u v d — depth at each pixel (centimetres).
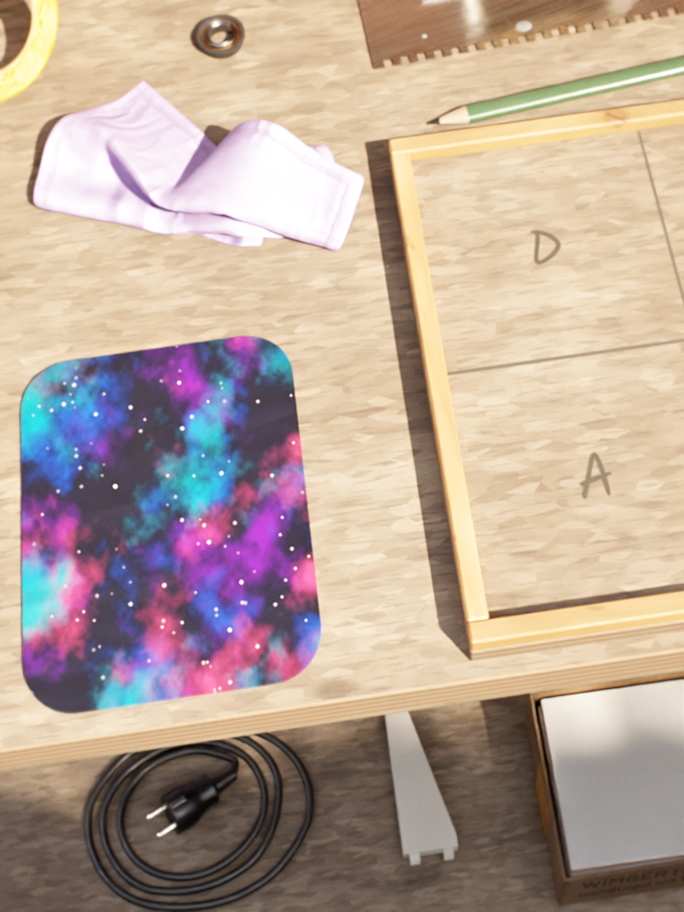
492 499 88.0
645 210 97.7
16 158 103.7
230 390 93.6
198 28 107.9
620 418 90.3
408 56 106.7
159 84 106.5
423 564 87.6
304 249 98.9
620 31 107.0
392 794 146.9
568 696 144.8
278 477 90.5
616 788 140.3
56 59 108.0
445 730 149.7
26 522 89.7
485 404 91.2
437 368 91.3
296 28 108.5
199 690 84.1
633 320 93.6
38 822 147.0
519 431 90.2
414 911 141.4
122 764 149.2
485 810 145.7
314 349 95.1
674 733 142.6
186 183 98.8
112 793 147.5
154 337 96.1
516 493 88.2
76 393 94.0
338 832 145.3
